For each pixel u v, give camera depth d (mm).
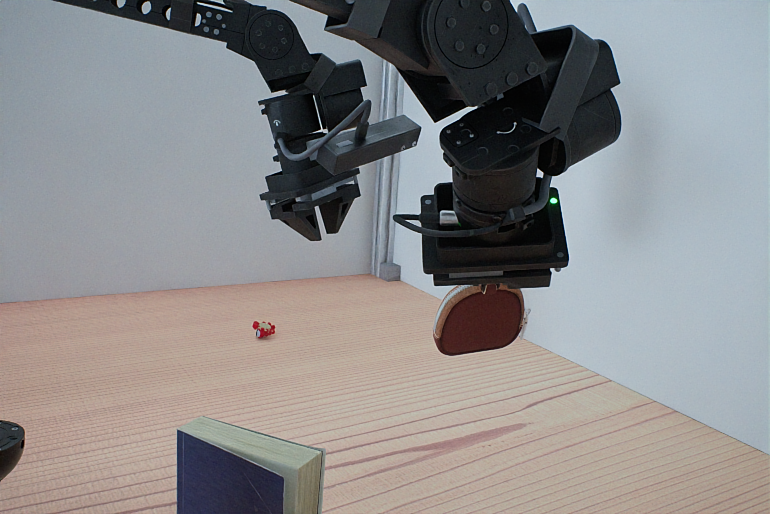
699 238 1060
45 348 1210
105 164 1463
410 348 1311
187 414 1004
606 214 1206
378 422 1013
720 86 1018
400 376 1180
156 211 1532
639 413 1095
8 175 1384
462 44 441
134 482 830
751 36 975
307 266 1730
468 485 865
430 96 521
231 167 1589
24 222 1415
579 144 493
